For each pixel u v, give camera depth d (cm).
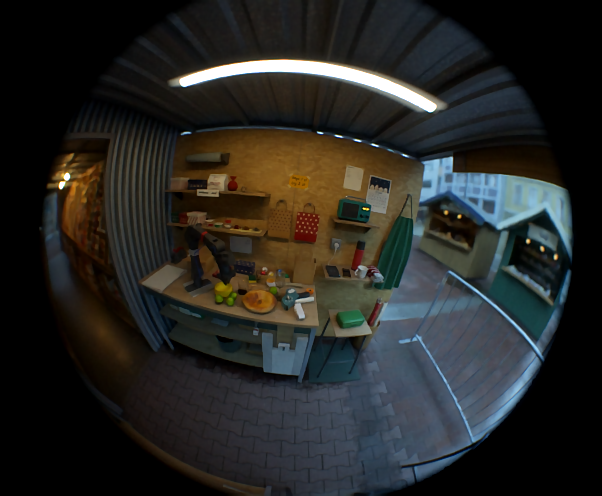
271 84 60.7
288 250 139.0
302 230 130.4
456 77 20.0
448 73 21.1
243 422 64.5
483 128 36.7
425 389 90.0
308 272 124.6
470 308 217.2
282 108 89.4
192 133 104.4
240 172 118.5
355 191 124.8
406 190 124.0
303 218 127.5
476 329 154.8
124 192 65.9
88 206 72.8
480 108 25.9
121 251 69.5
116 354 54.5
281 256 140.5
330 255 141.0
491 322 156.5
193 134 104.8
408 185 122.6
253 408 80.0
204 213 121.2
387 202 127.1
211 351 110.5
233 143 110.7
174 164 111.9
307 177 121.1
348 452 43.2
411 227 130.4
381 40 21.0
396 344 161.5
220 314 85.7
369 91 58.2
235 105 79.1
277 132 109.6
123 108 32.4
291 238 135.8
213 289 100.1
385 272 142.3
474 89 19.2
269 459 35.1
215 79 47.6
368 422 70.4
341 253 140.6
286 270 139.7
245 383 102.2
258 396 92.5
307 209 128.8
